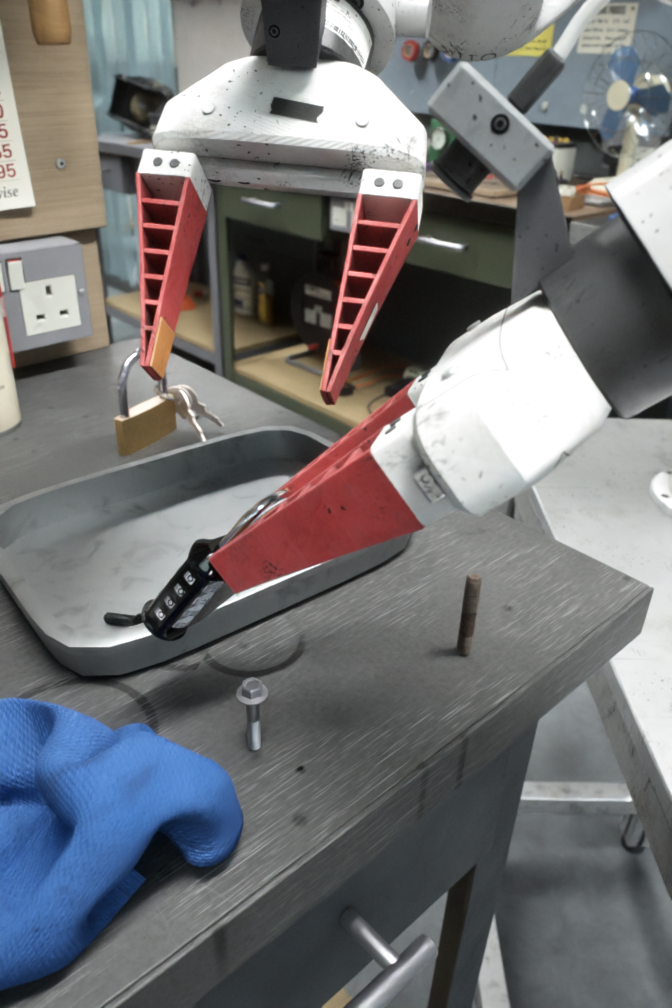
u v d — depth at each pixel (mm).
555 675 393
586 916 1204
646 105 1631
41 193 680
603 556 673
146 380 716
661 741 490
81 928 244
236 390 698
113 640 358
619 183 217
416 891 433
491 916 626
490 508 216
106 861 237
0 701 282
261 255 3260
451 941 687
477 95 211
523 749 517
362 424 309
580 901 1226
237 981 332
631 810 1245
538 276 231
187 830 277
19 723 278
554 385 212
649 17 1798
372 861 376
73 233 722
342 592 440
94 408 658
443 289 2589
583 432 217
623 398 227
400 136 329
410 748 341
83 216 714
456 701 367
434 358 2721
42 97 649
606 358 220
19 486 539
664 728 500
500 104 210
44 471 558
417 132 332
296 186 353
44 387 697
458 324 2590
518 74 2095
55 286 686
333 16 336
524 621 420
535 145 212
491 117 212
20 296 669
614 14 1853
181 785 259
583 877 1263
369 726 352
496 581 451
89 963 257
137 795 245
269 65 341
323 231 2100
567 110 2027
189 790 259
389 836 334
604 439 881
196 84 347
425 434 210
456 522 508
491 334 241
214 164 351
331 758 336
